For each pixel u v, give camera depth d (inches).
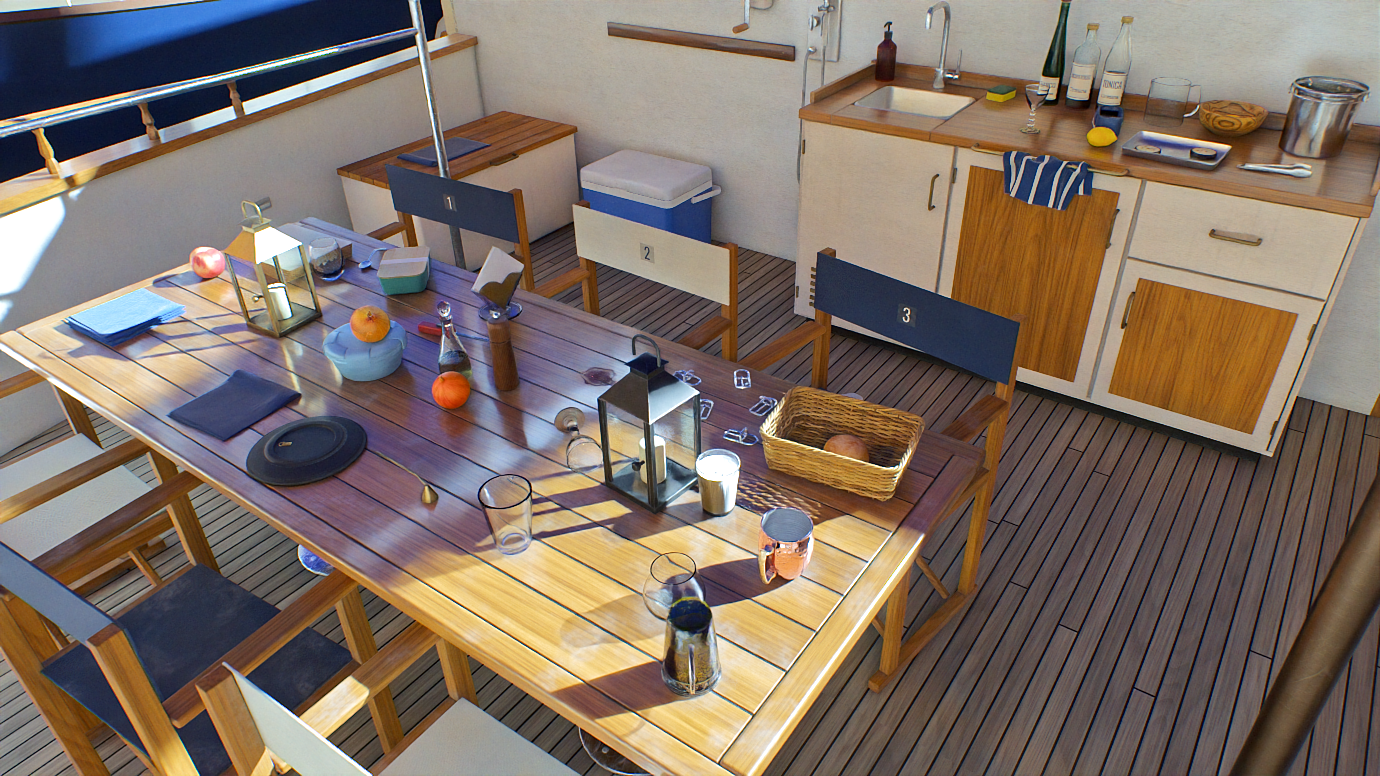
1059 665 88.65
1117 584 97.41
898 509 64.42
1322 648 35.66
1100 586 97.23
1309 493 108.99
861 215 127.91
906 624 93.49
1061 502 108.76
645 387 61.22
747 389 77.89
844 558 60.44
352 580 64.55
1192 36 114.14
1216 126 109.72
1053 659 89.27
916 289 83.27
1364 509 32.87
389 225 118.76
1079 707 84.56
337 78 161.65
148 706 53.52
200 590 74.98
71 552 67.69
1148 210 105.25
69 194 123.42
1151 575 98.39
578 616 56.85
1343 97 99.78
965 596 94.94
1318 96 101.06
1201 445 117.09
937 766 79.83
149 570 92.03
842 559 60.37
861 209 127.47
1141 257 108.11
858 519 63.64
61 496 85.78
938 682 87.32
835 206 129.74
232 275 86.63
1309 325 100.84
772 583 58.70
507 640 55.22
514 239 108.87
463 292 94.67
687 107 164.86
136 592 100.11
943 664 89.10
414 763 60.96
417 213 116.59
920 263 125.89
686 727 49.79
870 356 137.91
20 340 88.34
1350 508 106.58
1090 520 105.98
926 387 130.38
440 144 132.59
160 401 78.64
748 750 48.45
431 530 63.90
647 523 63.85
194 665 68.42
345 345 79.60
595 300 109.16
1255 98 113.22
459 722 63.59
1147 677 87.20
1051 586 97.41
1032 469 114.15
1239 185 98.27
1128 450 116.90
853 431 71.04
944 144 116.15
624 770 79.88
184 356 85.03
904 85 134.12
